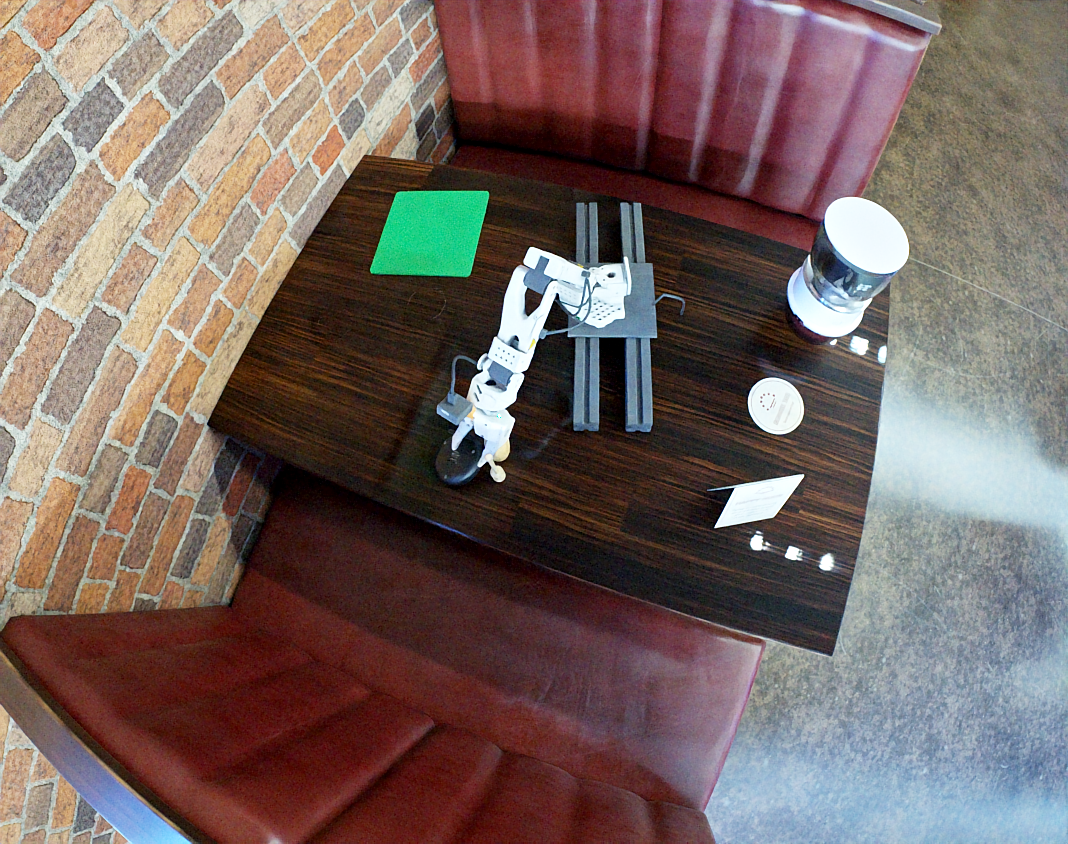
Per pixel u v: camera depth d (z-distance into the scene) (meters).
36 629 0.590
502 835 0.635
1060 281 1.623
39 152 0.496
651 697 0.993
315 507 1.218
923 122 1.992
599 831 0.713
